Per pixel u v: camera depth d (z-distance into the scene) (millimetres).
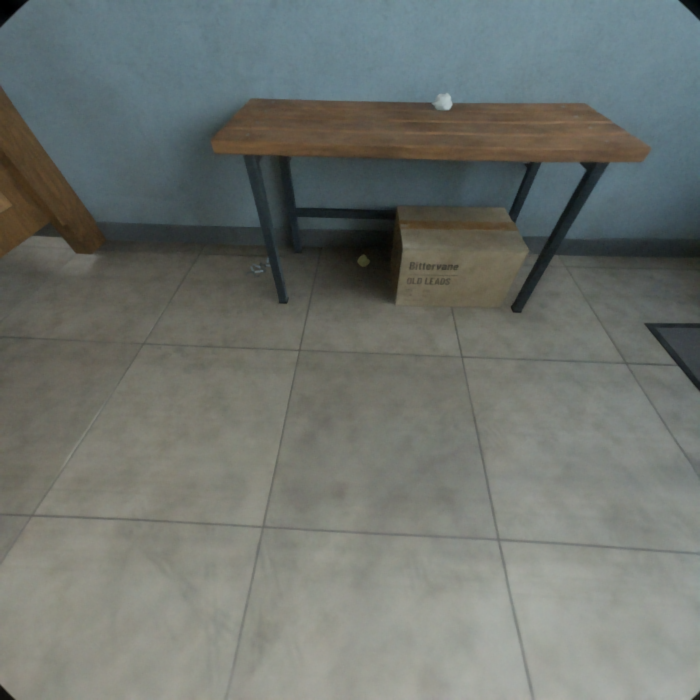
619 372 830
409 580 545
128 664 480
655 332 917
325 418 742
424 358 857
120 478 651
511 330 925
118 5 735
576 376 821
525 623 511
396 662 481
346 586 539
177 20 749
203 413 748
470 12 714
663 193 995
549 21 720
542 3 700
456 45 755
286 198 1005
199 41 773
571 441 708
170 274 1083
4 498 627
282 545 577
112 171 1023
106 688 465
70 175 1042
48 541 581
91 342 885
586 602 529
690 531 597
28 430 717
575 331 923
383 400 774
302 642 494
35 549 574
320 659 483
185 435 712
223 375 818
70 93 871
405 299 963
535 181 980
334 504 623
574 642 498
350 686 465
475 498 630
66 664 480
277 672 474
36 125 936
